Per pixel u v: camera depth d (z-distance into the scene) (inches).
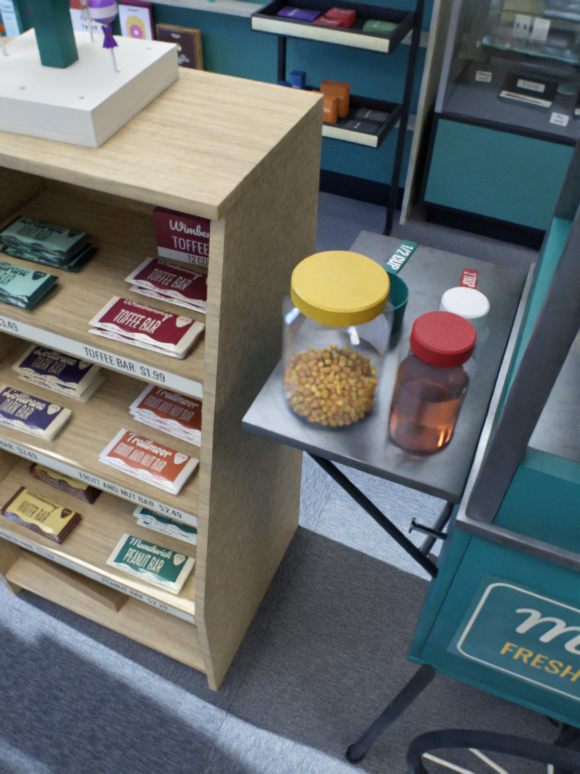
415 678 33.40
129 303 33.86
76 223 40.39
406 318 31.29
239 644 52.06
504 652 29.34
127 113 29.12
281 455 45.90
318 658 51.60
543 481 21.22
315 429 26.58
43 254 36.70
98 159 27.04
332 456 26.01
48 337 33.85
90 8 26.75
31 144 27.87
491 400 27.89
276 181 29.52
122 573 43.43
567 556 22.89
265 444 41.20
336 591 55.49
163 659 51.29
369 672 50.92
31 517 45.06
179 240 36.89
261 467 41.97
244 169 26.64
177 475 37.28
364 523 60.04
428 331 22.84
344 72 85.27
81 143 27.71
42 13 27.72
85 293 35.82
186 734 47.57
